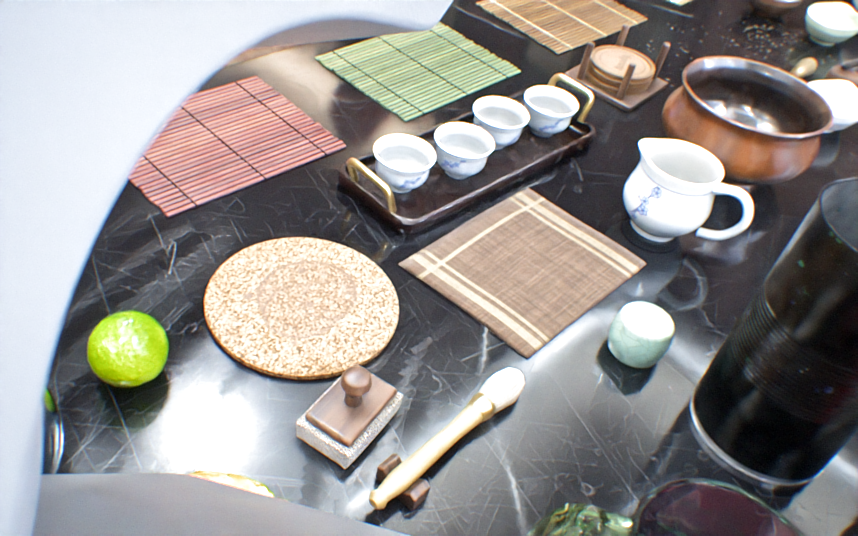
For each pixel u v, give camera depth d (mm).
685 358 658
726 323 697
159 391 554
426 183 767
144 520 106
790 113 884
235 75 863
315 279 645
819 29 1129
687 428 604
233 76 860
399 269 681
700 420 601
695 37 1115
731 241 785
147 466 512
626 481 561
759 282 745
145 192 698
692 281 731
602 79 946
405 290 664
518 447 567
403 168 764
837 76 1046
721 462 587
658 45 1080
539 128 841
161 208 688
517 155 826
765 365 534
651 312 641
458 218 745
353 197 743
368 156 766
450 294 663
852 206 534
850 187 522
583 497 546
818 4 1172
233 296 618
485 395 570
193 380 565
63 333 578
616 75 937
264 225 695
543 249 727
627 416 603
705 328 688
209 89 835
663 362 650
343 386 523
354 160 705
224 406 553
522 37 1037
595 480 557
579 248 735
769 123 904
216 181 724
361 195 728
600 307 686
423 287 670
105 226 663
